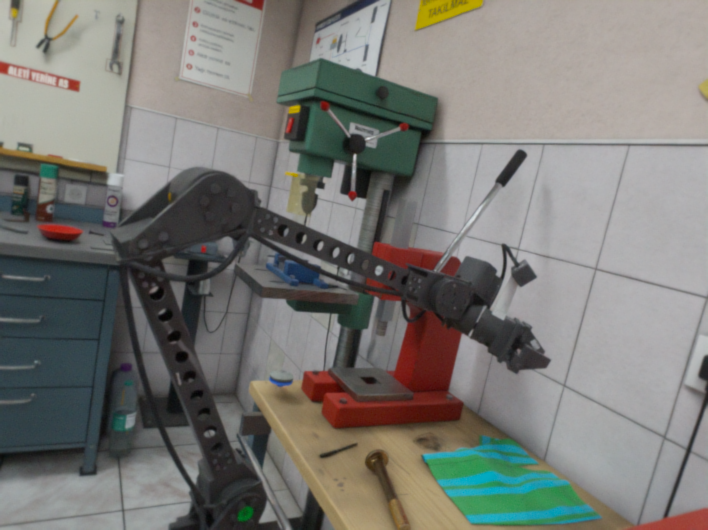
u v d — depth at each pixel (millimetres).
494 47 1261
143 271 477
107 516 1707
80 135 2188
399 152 1414
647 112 894
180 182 525
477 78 1305
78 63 2128
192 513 668
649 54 902
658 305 842
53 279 1706
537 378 1040
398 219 1028
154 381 2607
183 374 560
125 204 2361
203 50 2371
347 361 1535
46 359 1749
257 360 2563
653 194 869
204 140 2464
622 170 926
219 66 2420
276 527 1746
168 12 2272
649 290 858
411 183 1518
